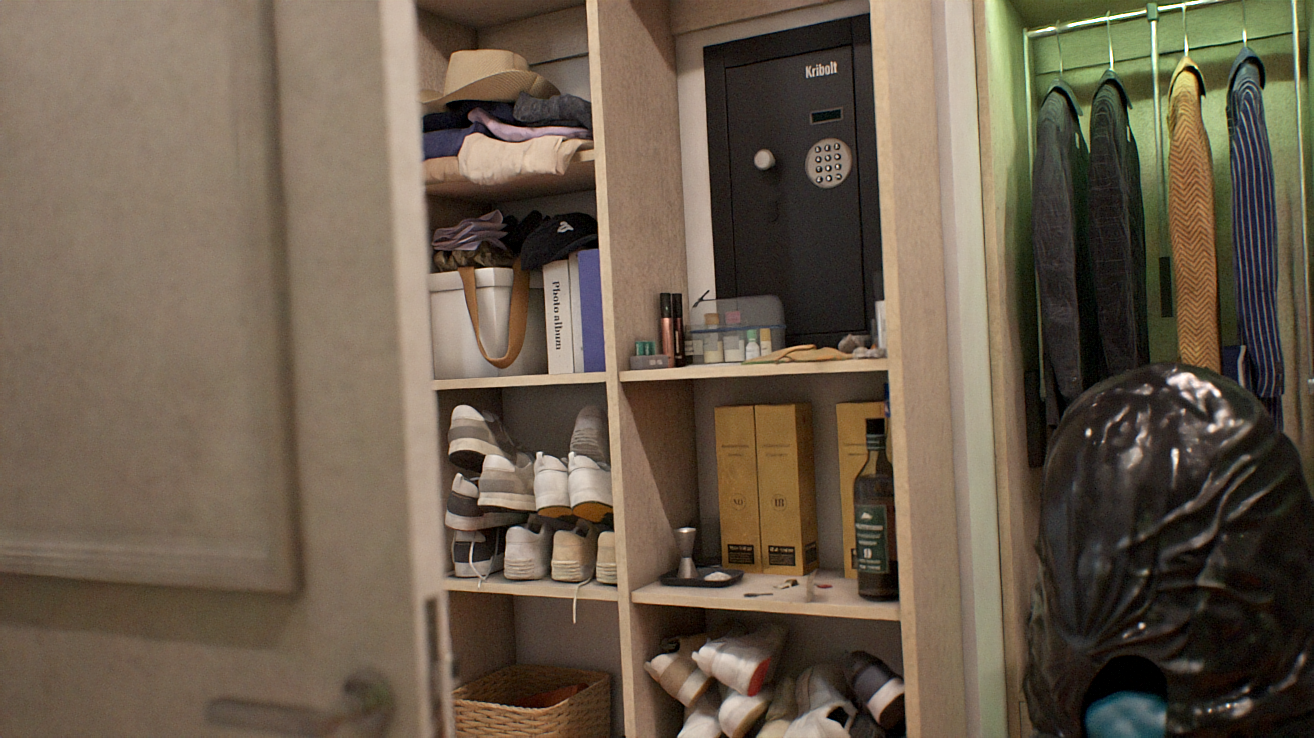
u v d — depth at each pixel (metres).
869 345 1.998
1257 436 1.545
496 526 2.202
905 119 1.792
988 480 2.122
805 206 2.097
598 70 1.962
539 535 2.163
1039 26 2.361
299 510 0.957
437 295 2.242
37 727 1.136
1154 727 1.494
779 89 2.114
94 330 1.067
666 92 2.182
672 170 2.191
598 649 2.368
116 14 1.037
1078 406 1.689
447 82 2.124
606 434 2.146
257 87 0.940
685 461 2.189
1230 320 2.483
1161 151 2.255
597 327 2.063
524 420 2.440
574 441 2.119
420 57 2.266
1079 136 2.445
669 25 2.205
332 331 0.933
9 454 1.135
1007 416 2.189
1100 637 1.543
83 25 1.059
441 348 2.242
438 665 0.915
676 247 2.193
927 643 1.781
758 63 2.133
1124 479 1.592
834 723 1.821
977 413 2.062
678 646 2.087
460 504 2.128
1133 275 2.334
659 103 2.154
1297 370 2.424
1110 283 2.104
